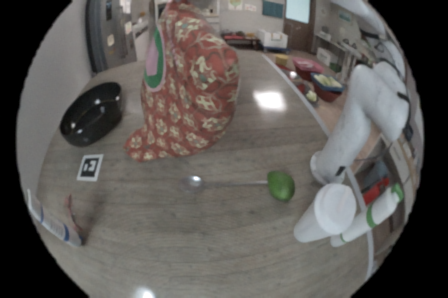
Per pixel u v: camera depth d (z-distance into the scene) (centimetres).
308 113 58.9
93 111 59.7
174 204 36.1
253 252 28.7
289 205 35.7
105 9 77.5
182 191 38.4
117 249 26.4
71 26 41.5
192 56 15.4
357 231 18.9
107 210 32.8
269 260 27.0
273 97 64.7
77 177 37.8
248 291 22.1
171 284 22.8
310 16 303.3
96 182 37.8
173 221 33.2
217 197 37.6
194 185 39.3
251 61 90.2
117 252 25.8
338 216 19.0
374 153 108.0
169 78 25.7
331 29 306.6
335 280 18.7
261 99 63.4
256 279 24.1
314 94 203.5
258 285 23.0
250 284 23.4
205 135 27.3
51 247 14.1
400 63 14.3
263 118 55.9
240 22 315.0
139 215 33.4
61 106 57.1
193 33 14.8
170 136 33.8
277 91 68.1
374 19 12.2
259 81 73.3
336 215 19.2
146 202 35.8
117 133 50.9
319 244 27.8
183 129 29.5
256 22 316.8
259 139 49.6
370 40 24.8
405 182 50.0
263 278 24.1
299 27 333.9
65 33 38.7
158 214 34.1
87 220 29.4
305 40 363.8
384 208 13.1
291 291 20.4
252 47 358.3
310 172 41.6
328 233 18.8
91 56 79.5
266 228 32.3
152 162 43.6
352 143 28.1
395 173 85.3
